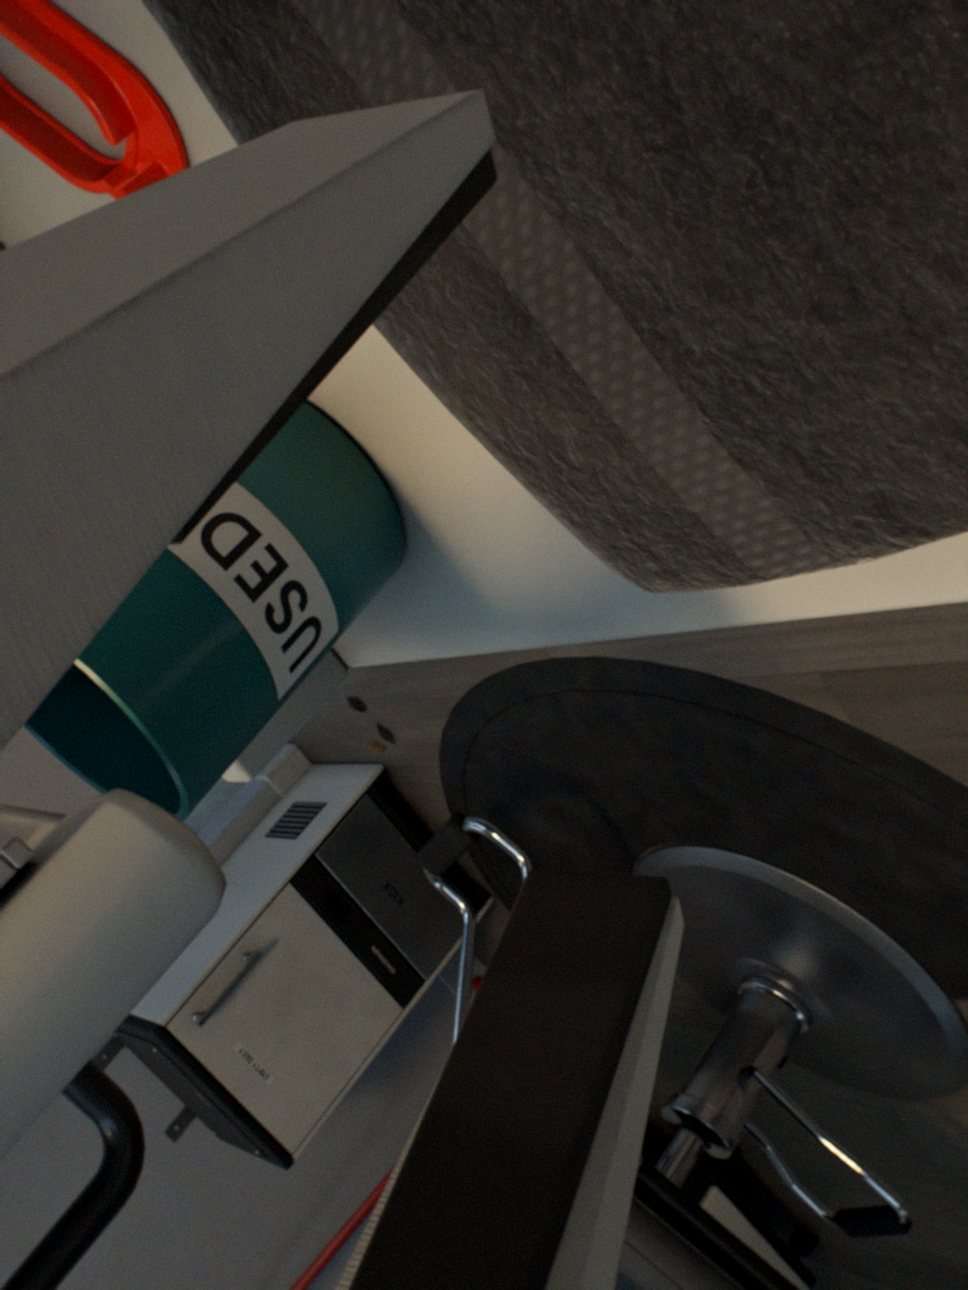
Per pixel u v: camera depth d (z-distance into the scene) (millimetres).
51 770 914
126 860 303
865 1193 2746
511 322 313
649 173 263
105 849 304
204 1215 2748
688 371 292
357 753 2767
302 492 442
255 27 299
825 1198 2882
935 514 282
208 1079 2478
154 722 406
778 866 2116
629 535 342
